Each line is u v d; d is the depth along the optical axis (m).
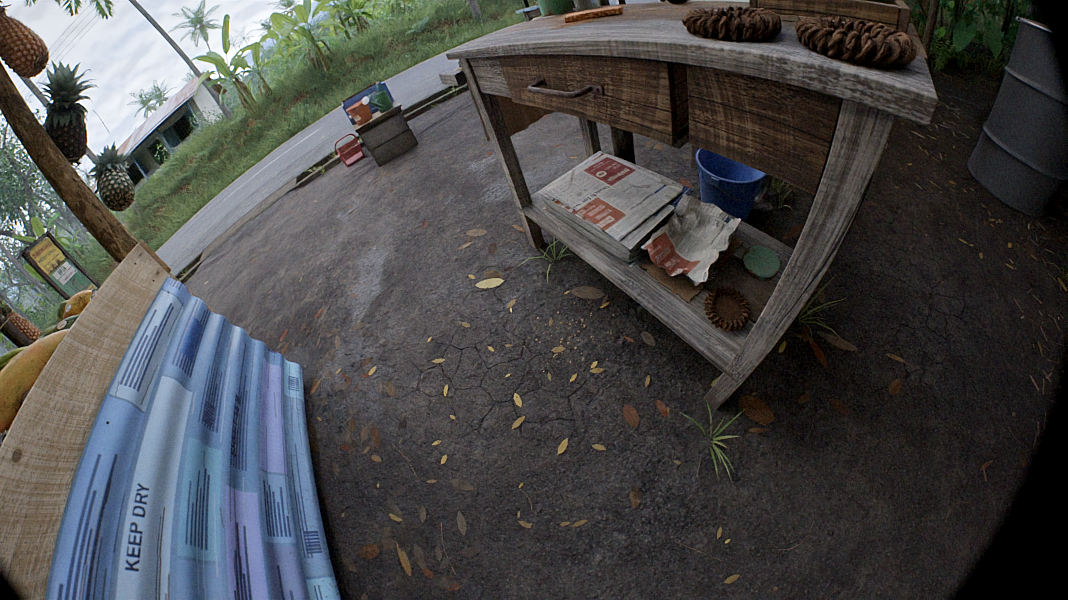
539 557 0.424
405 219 1.648
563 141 1.696
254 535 0.349
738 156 0.263
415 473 0.655
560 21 0.580
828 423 0.355
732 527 0.323
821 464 0.308
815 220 0.198
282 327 1.320
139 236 6.985
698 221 0.651
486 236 1.305
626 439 0.570
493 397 0.775
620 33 0.317
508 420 0.710
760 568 0.233
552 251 1.076
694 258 0.608
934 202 0.444
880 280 0.465
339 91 8.692
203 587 0.181
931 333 0.284
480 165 1.810
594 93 0.403
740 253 0.593
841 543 0.173
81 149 0.427
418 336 1.025
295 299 1.463
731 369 0.422
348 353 1.062
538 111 1.043
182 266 2.993
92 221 0.437
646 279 0.660
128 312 0.423
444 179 1.837
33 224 5.059
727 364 0.442
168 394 0.410
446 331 1.004
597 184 0.869
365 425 0.808
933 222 0.418
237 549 0.295
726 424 0.463
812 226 0.204
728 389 0.451
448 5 9.864
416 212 1.661
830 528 0.208
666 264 0.611
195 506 0.293
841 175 0.157
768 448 0.401
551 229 0.903
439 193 1.728
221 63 6.996
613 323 0.816
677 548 0.343
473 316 1.015
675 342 0.696
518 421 0.698
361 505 0.603
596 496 0.495
